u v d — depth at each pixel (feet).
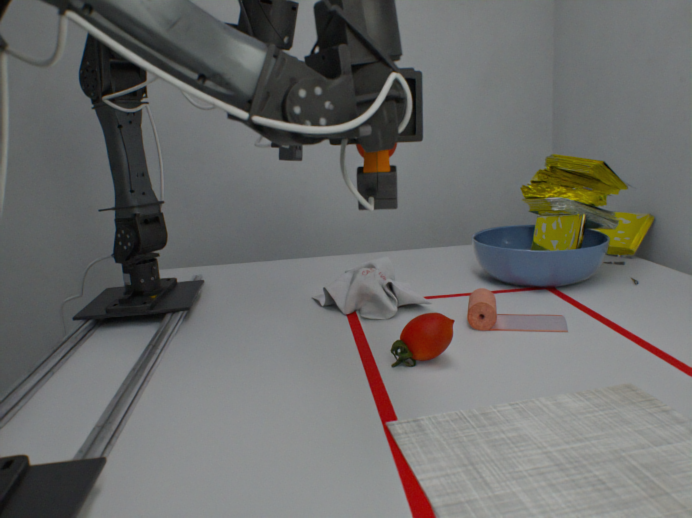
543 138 5.495
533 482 1.582
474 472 1.642
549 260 3.229
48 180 5.084
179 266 5.368
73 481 1.576
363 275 3.104
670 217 3.871
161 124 5.090
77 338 2.848
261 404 2.151
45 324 5.344
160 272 4.422
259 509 1.548
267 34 2.450
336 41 1.622
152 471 1.756
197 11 1.381
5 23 4.791
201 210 5.284
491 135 5.434
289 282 3.896
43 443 1.962
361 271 3.139
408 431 1.884
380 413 2.028
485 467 1.663
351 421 1.986
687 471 1.591
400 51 1.666
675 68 3.706
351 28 1.570
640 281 3.438
